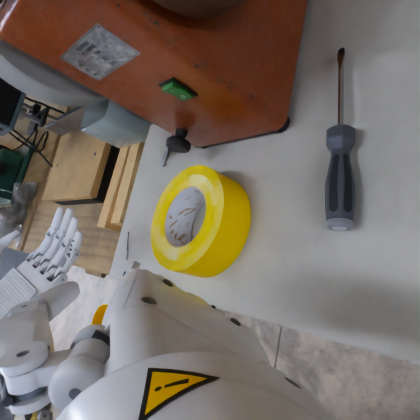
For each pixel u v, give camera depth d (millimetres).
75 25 306
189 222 492
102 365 110
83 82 402
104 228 775
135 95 406
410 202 296
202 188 427
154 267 531
